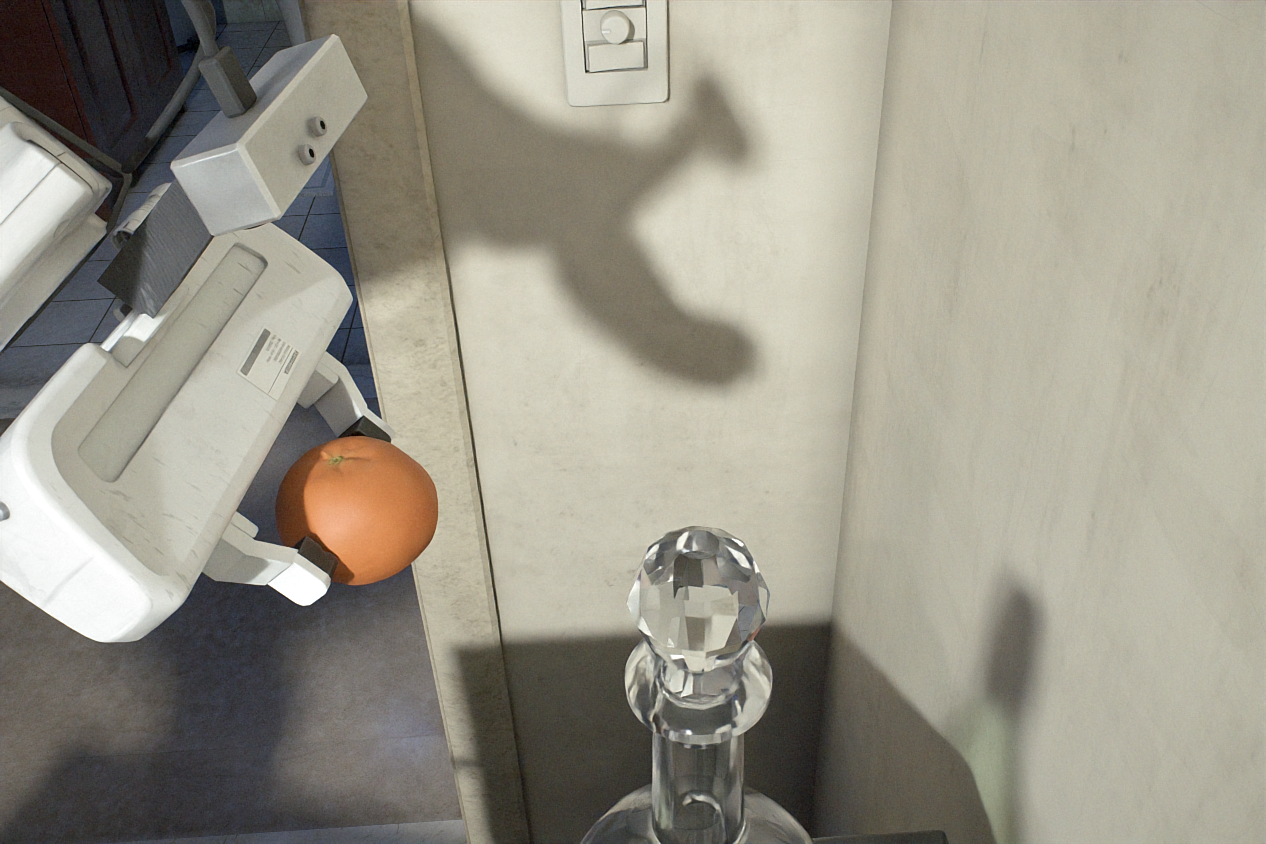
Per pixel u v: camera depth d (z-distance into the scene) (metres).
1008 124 0.617
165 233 0.385
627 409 1.038
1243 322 0.403
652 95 0.859
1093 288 0.523
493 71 0.849
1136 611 0.499
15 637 1.940
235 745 1.748
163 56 3.562
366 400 2.457
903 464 0.879
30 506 0.352
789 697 1.286
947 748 0.803
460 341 0.986
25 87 2.938
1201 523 0.439
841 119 0.886
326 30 0.811
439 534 1.096
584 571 1.154
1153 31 0.454
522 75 0.852
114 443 0.388
